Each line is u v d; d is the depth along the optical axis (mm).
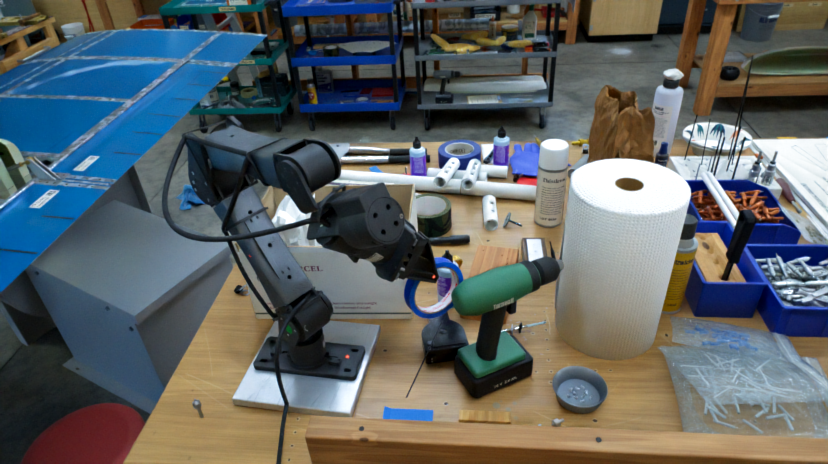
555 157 1259
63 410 2168
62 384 2276
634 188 935
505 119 4085
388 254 785
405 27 4207
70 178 1369
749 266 1089
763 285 1030
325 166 727
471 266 1260
